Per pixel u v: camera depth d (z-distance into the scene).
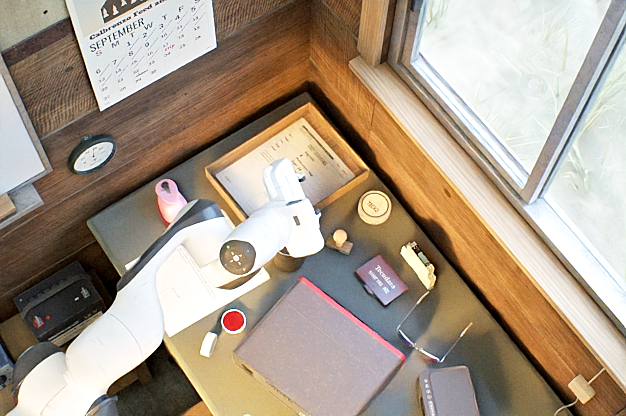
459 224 2.249
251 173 2.450
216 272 1.802
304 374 2.119
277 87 2.524
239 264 1.744
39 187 2.195
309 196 2.424
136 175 2.430
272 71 2.442
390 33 2.066
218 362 2.232
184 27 2.043
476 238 2.207
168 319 2.276
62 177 2.223
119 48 1.960
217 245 1.806
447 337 2.273
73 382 1.657
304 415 2.133
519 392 2.214
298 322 2.175
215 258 1.806
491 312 2.363
